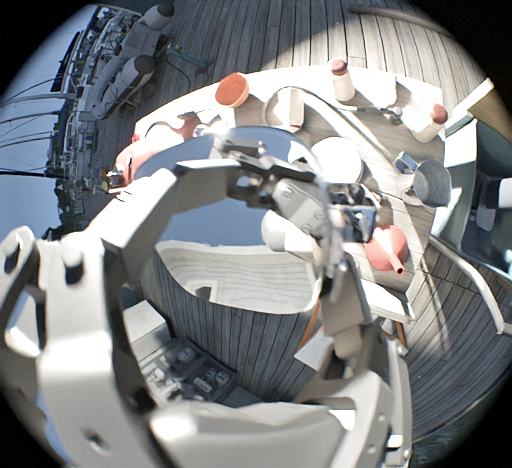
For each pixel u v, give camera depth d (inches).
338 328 2.32
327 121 12.40
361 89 9.43
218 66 44.54
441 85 12.23
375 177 11.79
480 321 17.72
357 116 10.76
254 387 88.77
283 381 72.11
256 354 75.86
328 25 20.50
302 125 13.75
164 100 64.59
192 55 47.80
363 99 9.78
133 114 85.08
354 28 17.25
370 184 12.23
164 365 84.58
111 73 59.28
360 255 14.36
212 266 3.17
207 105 18.42
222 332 85.08
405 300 11.29
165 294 111.07
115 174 19.18
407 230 11.24
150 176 2.38
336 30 20.50
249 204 2.17
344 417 10.61
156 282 114.56
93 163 186.48
